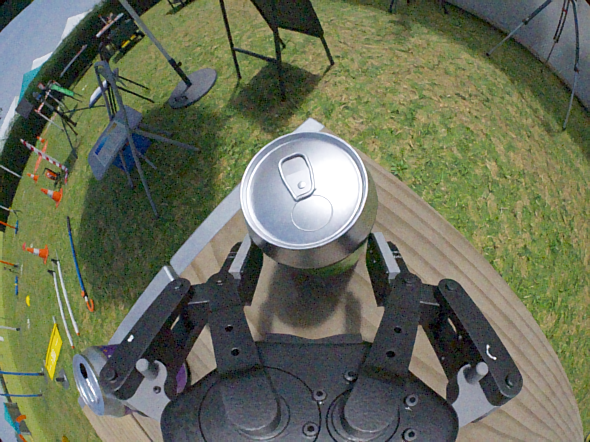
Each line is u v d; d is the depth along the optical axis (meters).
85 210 1.470
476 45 1.059
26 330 1.571
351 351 0.060
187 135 1.324
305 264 0.098
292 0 0.784
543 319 0.576
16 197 3.607
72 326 1.200
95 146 0.894
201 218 1.118
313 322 0.185
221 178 1.156
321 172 0.096
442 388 0.139
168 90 1.587
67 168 1.892
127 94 1.862
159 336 0.065
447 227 0.179
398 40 1.204
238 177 1.132
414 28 1.224
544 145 0.771
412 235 0.185
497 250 0.755
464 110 0.958
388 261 0.098
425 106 1.015
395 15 1.309
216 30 1.760
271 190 0.099
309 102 1.172
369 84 1.127
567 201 0.655
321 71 1.230
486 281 0.156
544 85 0.821
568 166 0.682
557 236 0.641
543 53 0.758
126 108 0.899
